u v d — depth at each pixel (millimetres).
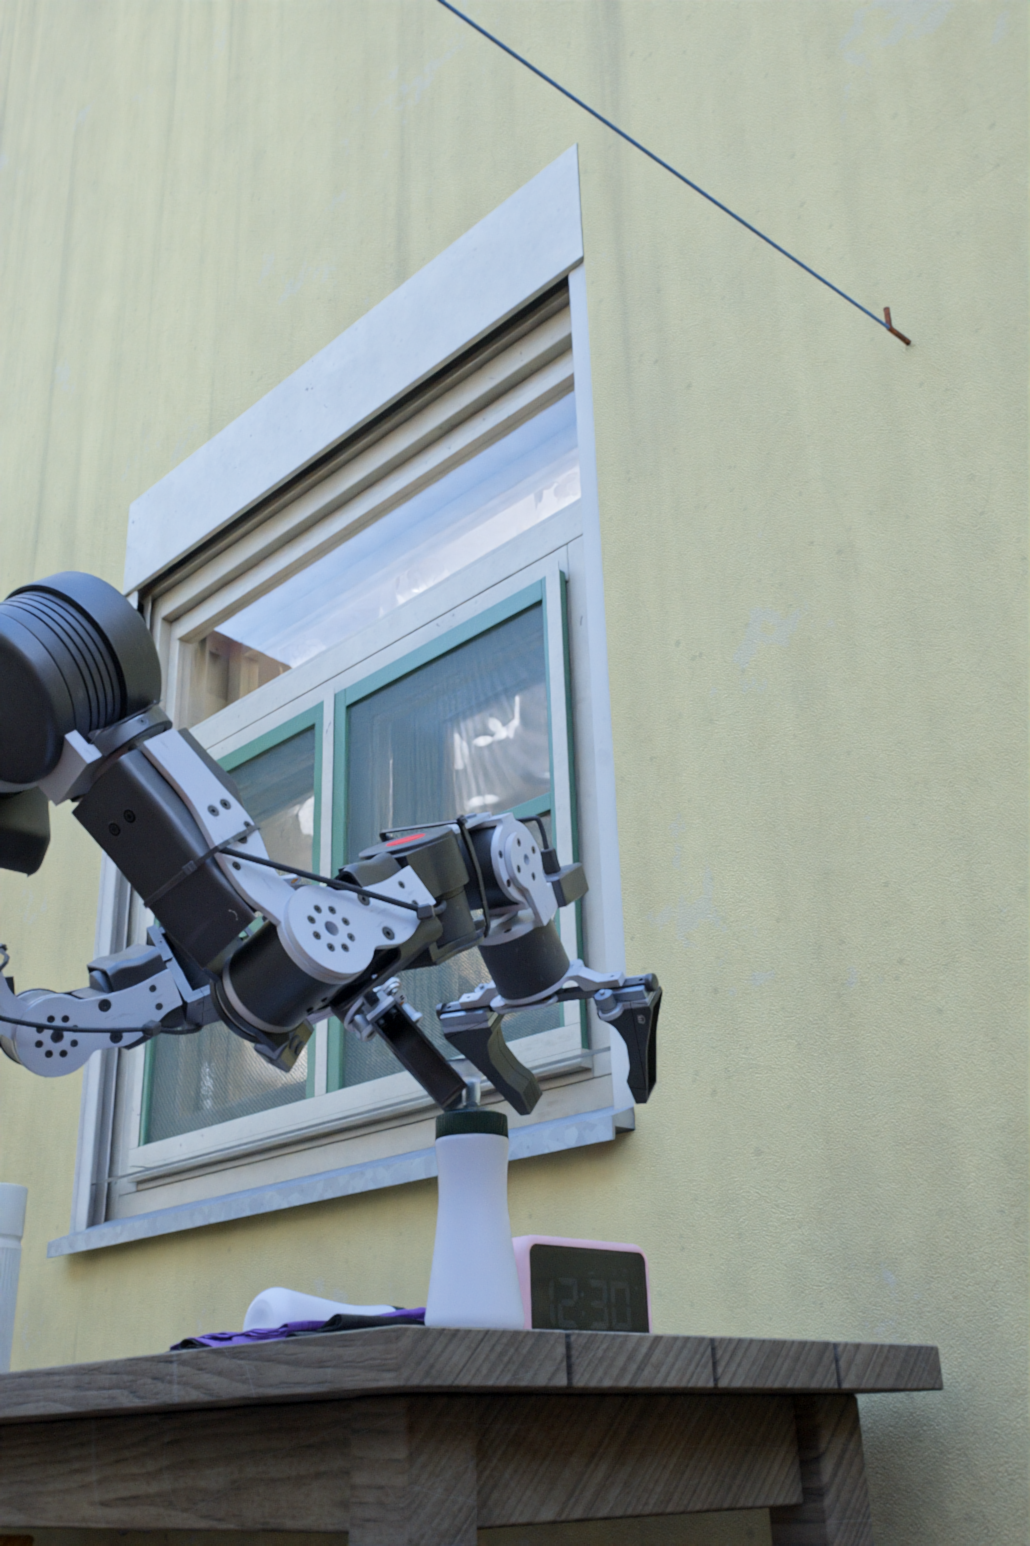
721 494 1778
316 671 2419
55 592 884
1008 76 1624
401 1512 944
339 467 2525
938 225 1641
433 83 2513
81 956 2639
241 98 3059
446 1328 942
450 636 2156
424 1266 1813
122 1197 2438
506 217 2252
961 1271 1321
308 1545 1838
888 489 1598
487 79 2393
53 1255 2378
